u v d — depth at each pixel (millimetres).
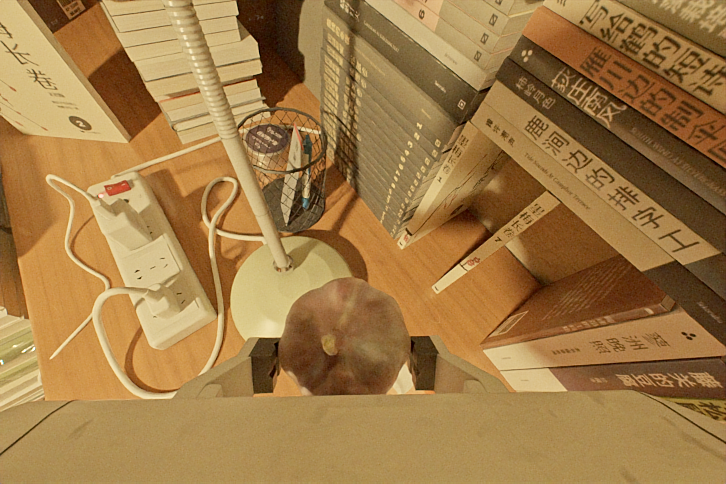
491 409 72
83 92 340
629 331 180
